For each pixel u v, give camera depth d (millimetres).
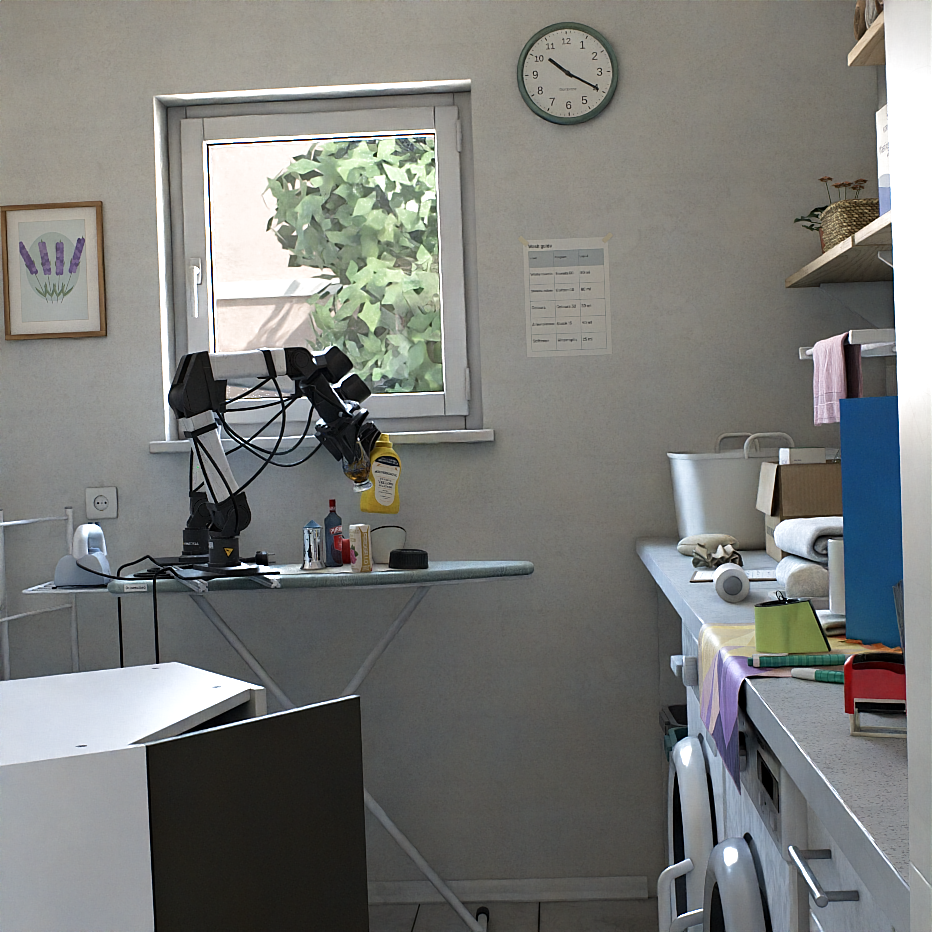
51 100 3861
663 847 3822
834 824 1105
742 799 1959
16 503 3890
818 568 2126
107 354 3868
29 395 3881
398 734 3851
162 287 3882
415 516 3836
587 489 3811
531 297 3807
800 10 3756
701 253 3783
